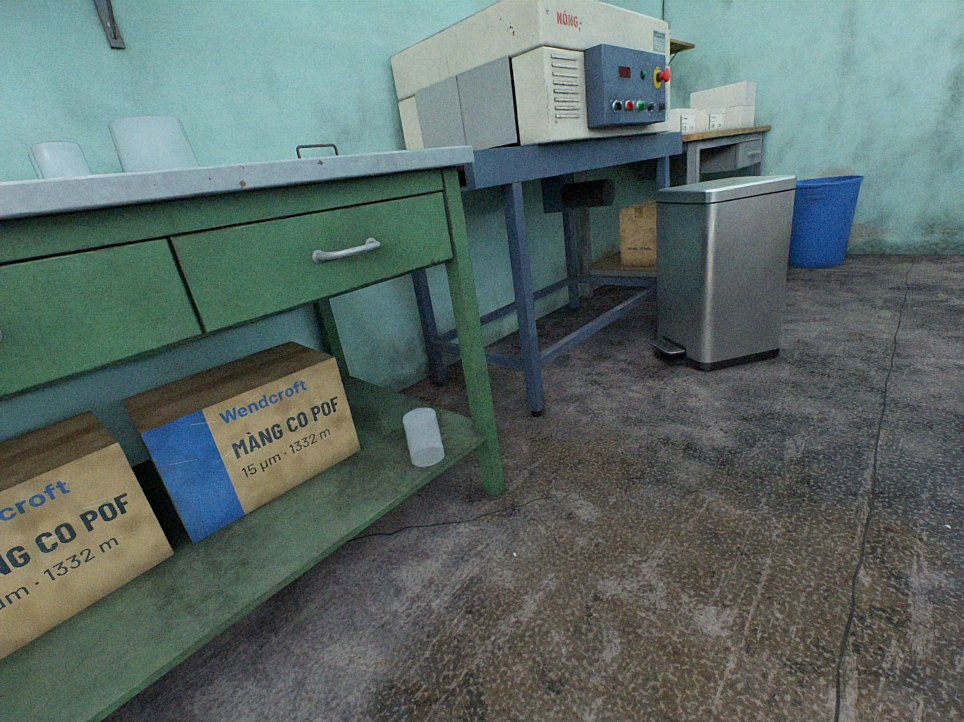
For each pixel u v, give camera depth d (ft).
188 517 2.663
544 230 7.555
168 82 3.628
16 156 3.084
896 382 4.320
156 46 3.541
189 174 1.720
